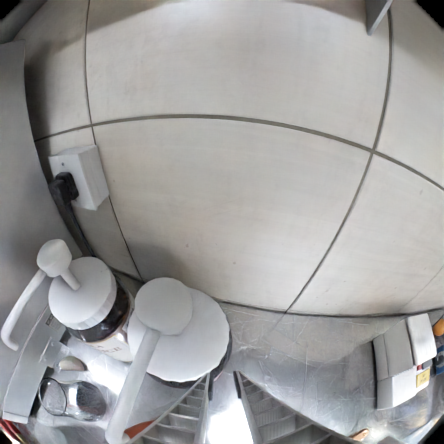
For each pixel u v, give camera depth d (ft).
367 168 0.442
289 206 0.601
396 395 0.345
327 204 0.558
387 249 0.589
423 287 0.660
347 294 0.833
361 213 0.536
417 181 0.380
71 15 0.199
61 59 0.343
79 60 0.361
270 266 0.811
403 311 0.858
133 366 0.234
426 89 0.181
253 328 0.959
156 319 0.290
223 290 1.028
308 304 0.957
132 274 1.194
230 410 0.595
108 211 0.832
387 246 0.581
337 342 0.836
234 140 0.506
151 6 0.244
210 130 0.501
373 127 0.355
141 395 0.616
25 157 0.459
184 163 0.589
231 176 0.584
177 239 0.835
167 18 0.279
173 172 0.620
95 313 0.449
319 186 0.528
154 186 0.675
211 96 0.433
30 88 0.415
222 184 0.610
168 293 0.332
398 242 0.551
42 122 0.551
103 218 0.878
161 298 0.322
